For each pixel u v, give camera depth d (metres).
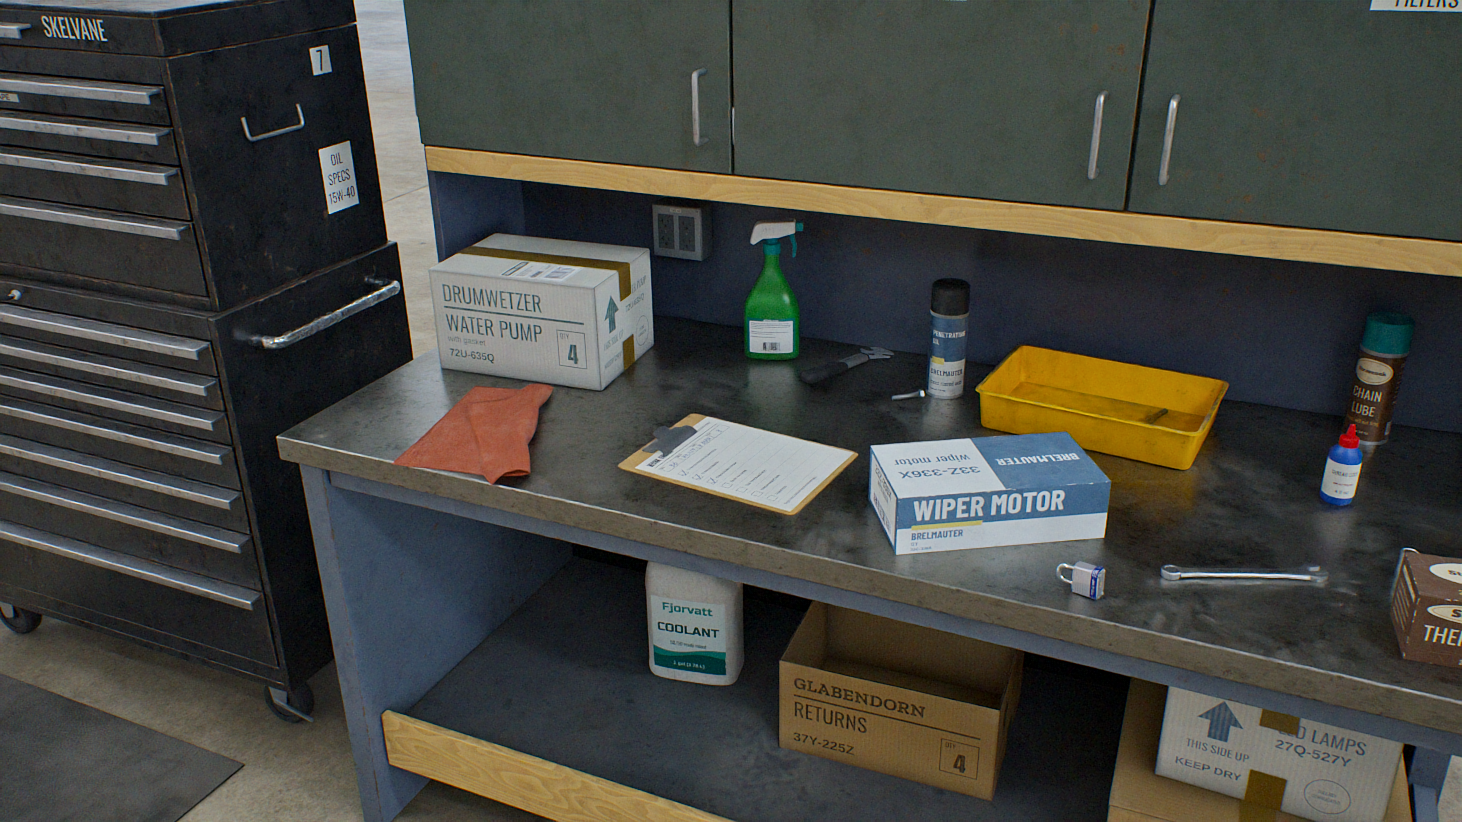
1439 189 1.587
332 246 2.468
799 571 1.686
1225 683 1.512
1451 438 1.960
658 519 1.763
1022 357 2.172
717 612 2.362
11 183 2.326
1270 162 1.657
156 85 2.083
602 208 2.493
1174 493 1.809
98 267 2.317
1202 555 1.652
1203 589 1.577
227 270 2.230
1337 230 1.667
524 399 2.108
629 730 2.323
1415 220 1.612
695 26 1.930
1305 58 1.592
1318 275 1.968
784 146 1.946
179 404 2.333
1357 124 1.596
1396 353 1.875
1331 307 1.979
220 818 2.433
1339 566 1.623
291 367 2.397
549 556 2.808
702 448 1.961
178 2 2.120
